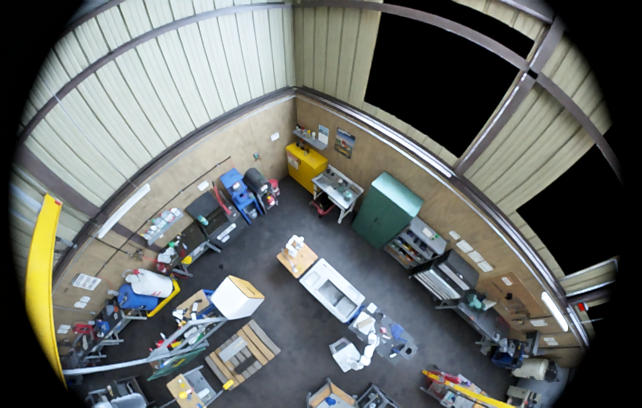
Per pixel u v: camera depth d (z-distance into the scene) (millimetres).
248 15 1604
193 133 2408
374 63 1935
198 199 3079
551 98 556
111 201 1558
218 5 1220
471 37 801
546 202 1054
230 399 2093
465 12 714
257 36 1983
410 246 3348
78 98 640
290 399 2249
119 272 2150
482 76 1065
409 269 3787
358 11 1452
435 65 1408
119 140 1427
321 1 1578
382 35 1546
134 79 1149
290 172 4980
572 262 788
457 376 1755
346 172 3850
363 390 2362
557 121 605
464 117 1546
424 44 1297
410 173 2569
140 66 1107
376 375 2535
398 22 1286
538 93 664
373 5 1180
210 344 2728
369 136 2734
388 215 2937
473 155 1587
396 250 3625
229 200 3791
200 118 2341
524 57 573
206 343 2678
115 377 1471
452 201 2211
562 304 860
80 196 1146
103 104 979
